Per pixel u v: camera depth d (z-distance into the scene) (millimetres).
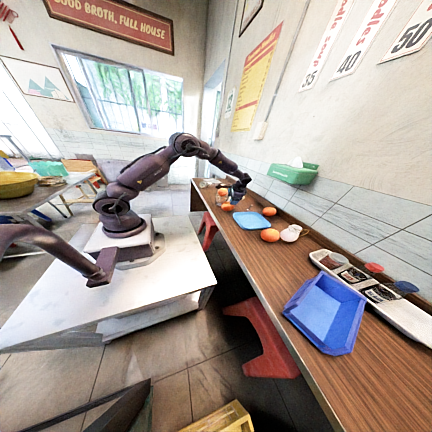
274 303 344
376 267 356
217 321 808
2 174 752
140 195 2315
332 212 537
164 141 2407
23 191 712
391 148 380
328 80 506
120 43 1552
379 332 312
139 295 402
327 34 492
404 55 344
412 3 327
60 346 415
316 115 558
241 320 826
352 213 478
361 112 430
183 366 633
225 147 1459
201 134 2407
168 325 764
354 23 426
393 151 377
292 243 579
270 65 759
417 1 321
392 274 402
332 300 365
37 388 538
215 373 625
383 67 379
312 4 532
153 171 336
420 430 202
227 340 735
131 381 579
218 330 770
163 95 3415
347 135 469
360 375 246
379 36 381
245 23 924
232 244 530
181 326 767
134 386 475
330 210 544
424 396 232
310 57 558
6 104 2887
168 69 1792
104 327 635
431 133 321
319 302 356
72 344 445
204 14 1554
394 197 384
